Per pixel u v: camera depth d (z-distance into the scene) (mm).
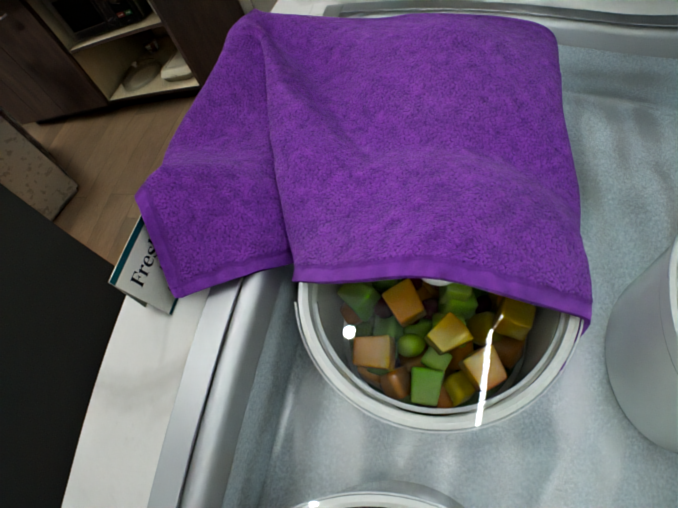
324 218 245
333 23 341
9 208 618
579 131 374
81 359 699
